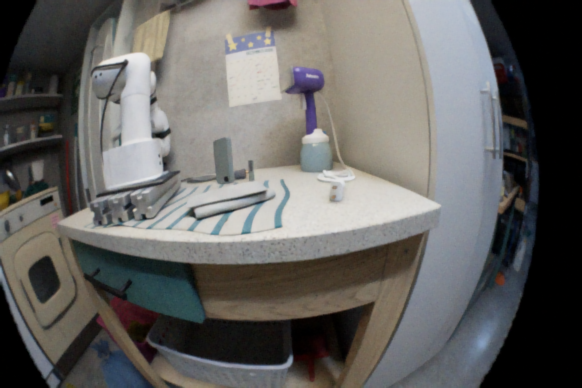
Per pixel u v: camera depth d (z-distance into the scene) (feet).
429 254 0.713
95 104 1.956
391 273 0.709
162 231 0.702
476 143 0.545
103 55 1.748
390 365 0.958
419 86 0.653
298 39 2.000
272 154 2.309
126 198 0.807
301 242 0.594
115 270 0.773
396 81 0.867
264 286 0.751
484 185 0.580
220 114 2.255
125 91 0.923
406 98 0.805
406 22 0.562
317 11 1.881
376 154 1.320
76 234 0.721
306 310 0.767
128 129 0.974
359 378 0.938
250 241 0.605
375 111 1.236
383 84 1.035
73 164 2.614
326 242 0.589
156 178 1.062
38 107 1.428
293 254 0.604
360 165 1.668
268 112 2.216
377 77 1.094
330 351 1.843
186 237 0.642
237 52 2.083
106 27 1.663
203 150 2.355
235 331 2.411
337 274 0.720
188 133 2.325
